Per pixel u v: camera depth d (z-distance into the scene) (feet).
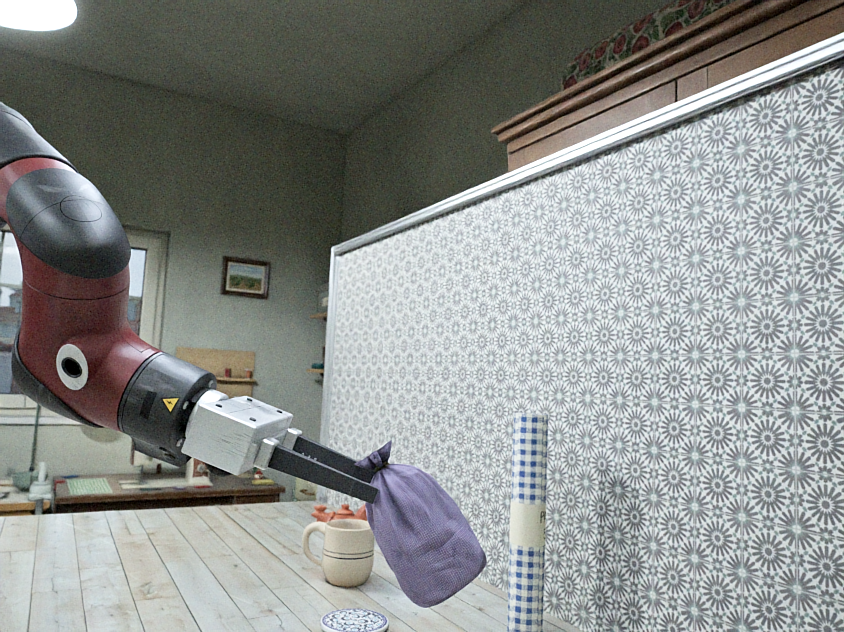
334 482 1.822
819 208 2.355
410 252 5.107
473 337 4.231
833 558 2.209
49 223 1.730
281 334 11.884
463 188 8.955
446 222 4.663
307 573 3.891
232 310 11.455
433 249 4.793
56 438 9.960
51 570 3.722
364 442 5.531
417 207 10.046
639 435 2.977
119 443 10.402
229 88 10.984
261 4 8.448
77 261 1.725
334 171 12.632
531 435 3.114
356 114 11.817
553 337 3.551
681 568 2.722
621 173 3.220
